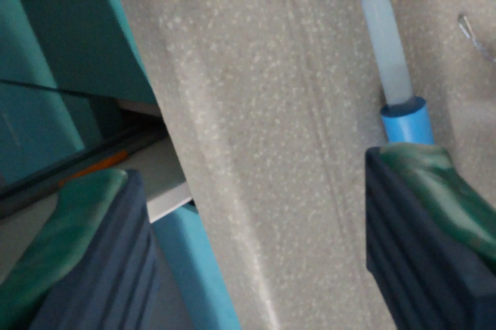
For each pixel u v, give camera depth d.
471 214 0.068
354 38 0.217
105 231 0.075
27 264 0.068
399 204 0.078
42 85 0.415
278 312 0.218
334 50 0.212
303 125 0.209
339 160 0.223
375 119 0.232
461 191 0.076
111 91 0.300
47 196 0.287
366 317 0.250
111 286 0.074
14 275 0.067
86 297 0.064
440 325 0.063
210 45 0.180
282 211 0.210
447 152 0.088
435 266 0.063
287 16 0.197
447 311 0.060
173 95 0.191
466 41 0.260
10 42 0.433
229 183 0.196
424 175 0.079
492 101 0.281
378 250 0.090
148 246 0.096
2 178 1.003
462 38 0.258
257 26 0.190
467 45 0.261
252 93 0.193
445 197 0.073
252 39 0.189
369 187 0.094
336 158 0.222
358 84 0.223
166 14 0.173
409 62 0.239
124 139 0.320
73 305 0.060
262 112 0.197
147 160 0.293
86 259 0.068
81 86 0.339
